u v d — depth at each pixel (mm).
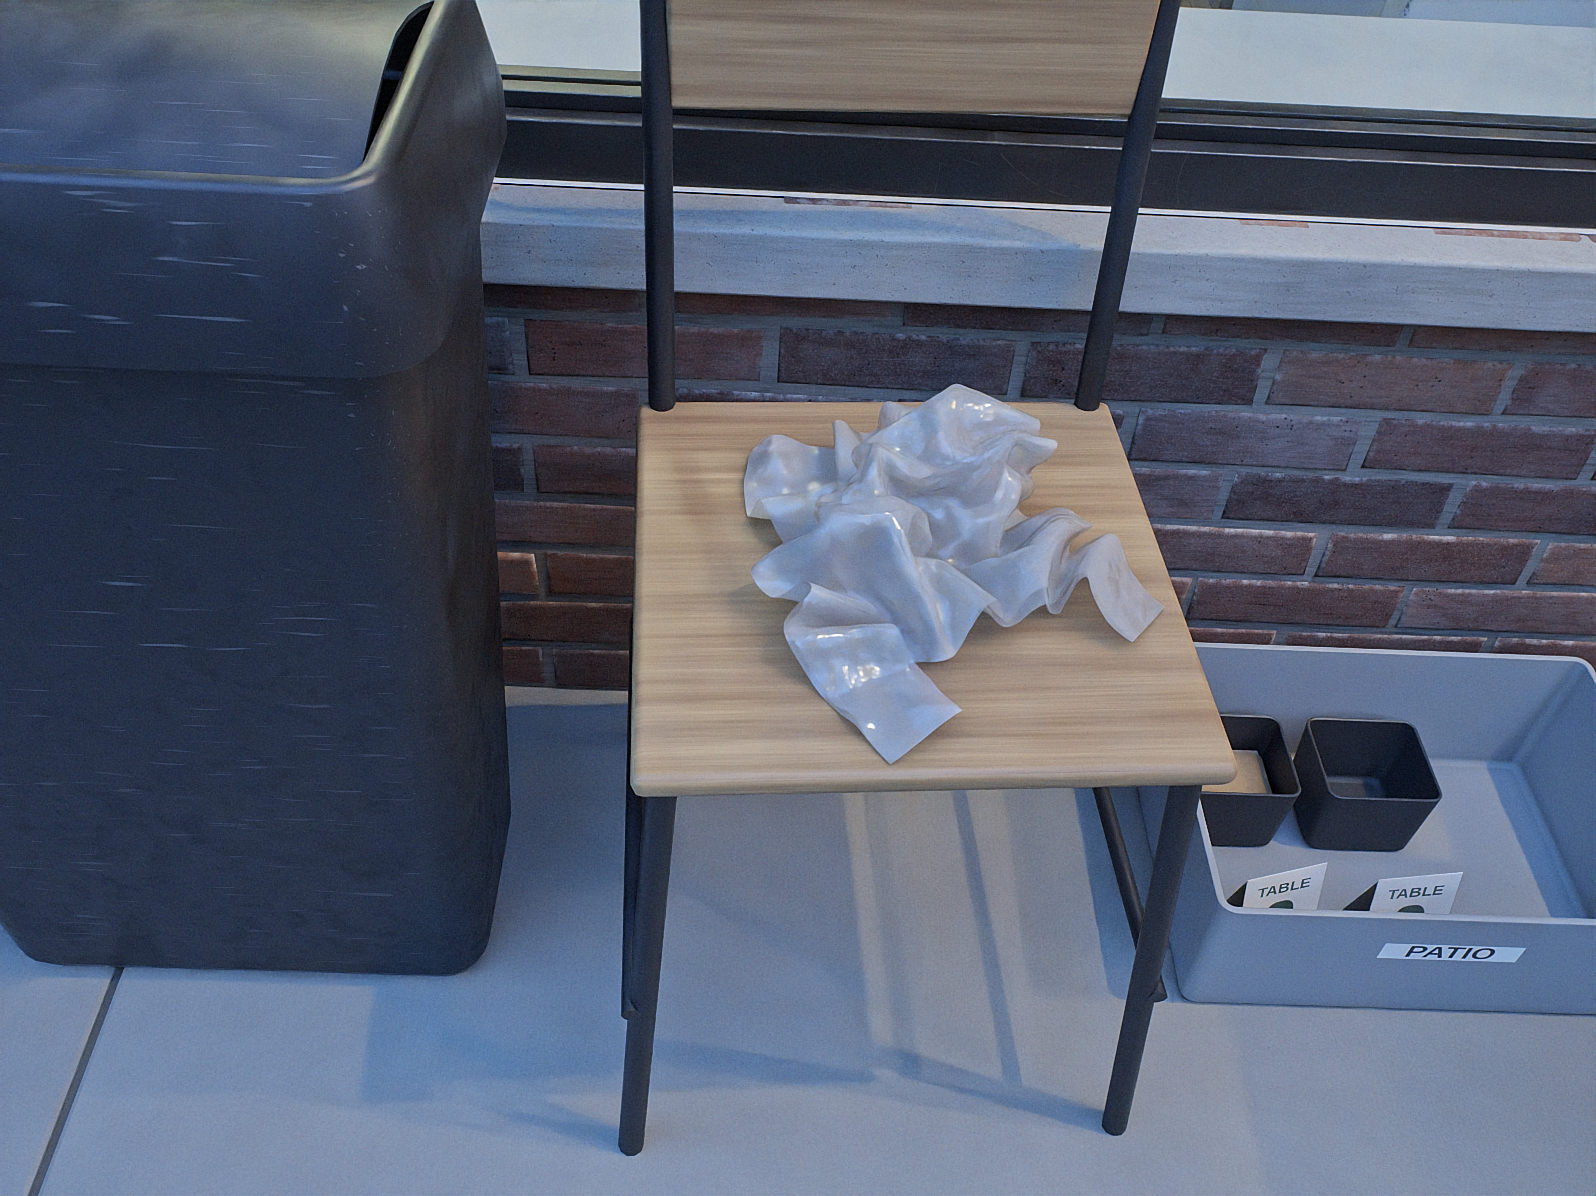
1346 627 1445
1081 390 1133
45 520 837
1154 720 913
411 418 802
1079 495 1067
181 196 673
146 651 924
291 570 867
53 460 802
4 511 832
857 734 893
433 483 858
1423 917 1175
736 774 867
